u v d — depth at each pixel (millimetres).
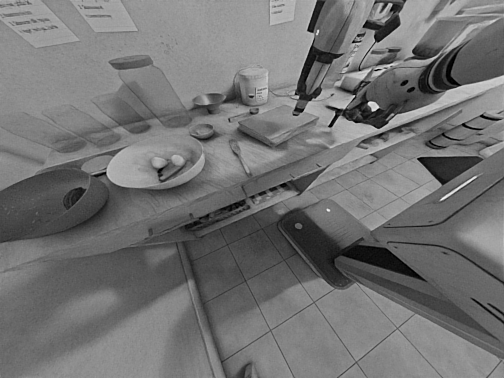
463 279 93
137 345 431
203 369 568
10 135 407
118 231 277
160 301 584
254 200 1056
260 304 774
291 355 656
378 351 650
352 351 654
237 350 675
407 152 1442
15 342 271
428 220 109
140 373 399
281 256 914
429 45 570
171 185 262
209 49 423
